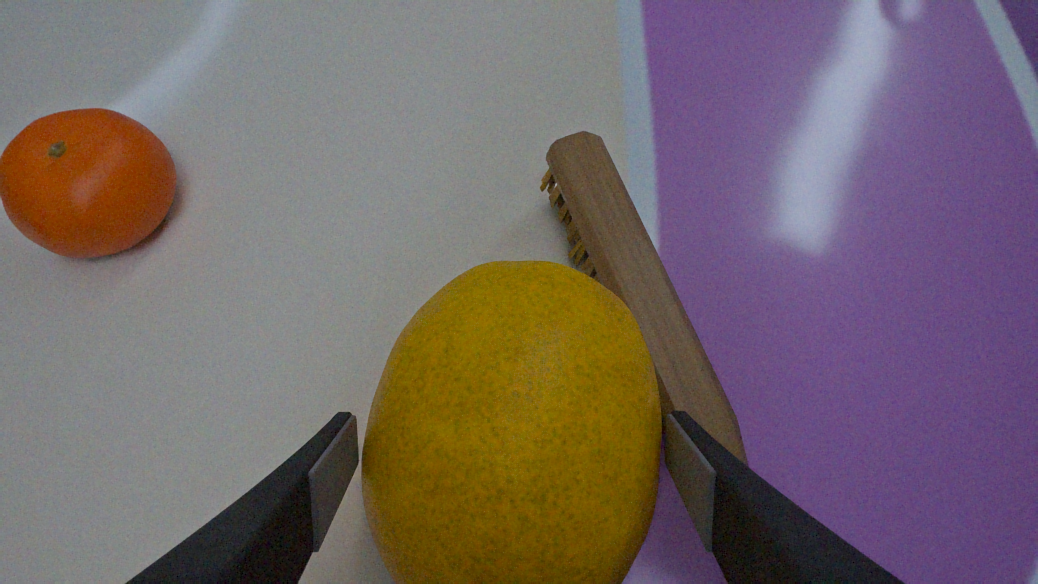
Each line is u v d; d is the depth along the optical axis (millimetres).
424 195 239
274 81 261
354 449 153
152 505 199
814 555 89
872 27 264
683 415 151
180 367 216
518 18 270
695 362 187
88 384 214
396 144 248
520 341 138
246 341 219
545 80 257
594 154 208
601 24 268
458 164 243
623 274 195
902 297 219
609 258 197
